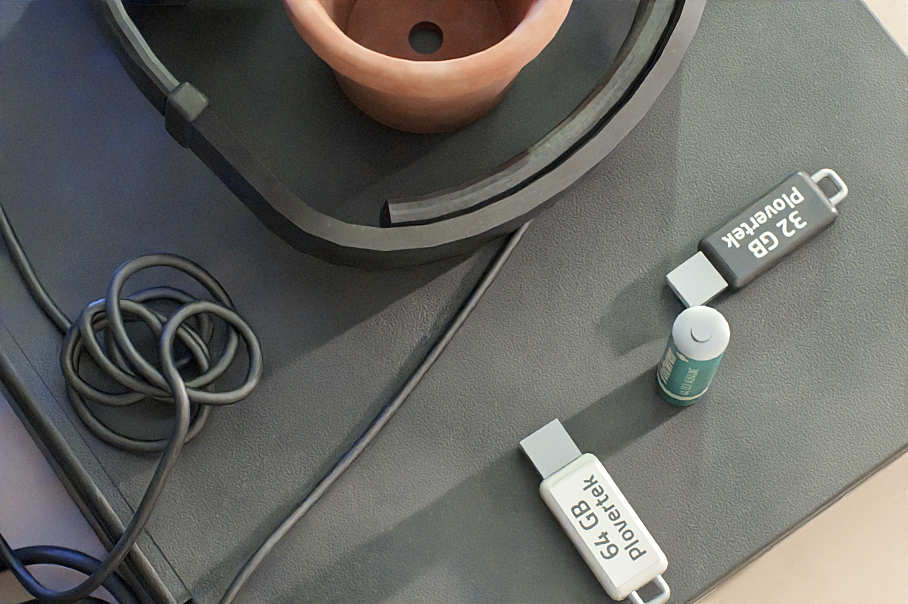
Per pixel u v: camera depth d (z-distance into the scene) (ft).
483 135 2.323
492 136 2.323
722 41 2.353
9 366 2.255
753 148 2.324
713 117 2.331
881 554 2.387
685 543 2.220
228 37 2.345
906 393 2.261
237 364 2.259
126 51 2.182
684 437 2.247
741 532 2.224
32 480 2.393
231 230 2.293
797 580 2.379
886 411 2.256
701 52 2.349
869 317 2.281
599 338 2.271
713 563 2.216
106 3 2.181
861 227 2.304
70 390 2.230
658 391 2.255
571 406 2.253
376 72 2.078
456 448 2.241
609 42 2.350
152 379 2.188
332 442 2.240
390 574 2.208
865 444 2.248
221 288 2.250
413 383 2.246
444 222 2.174
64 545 2.376
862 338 2.275
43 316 2.268
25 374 2.253
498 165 2.315
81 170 2.307
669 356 2.146
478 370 2.261
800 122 2.331
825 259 2.295
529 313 2.276
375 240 2.167
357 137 2.320
